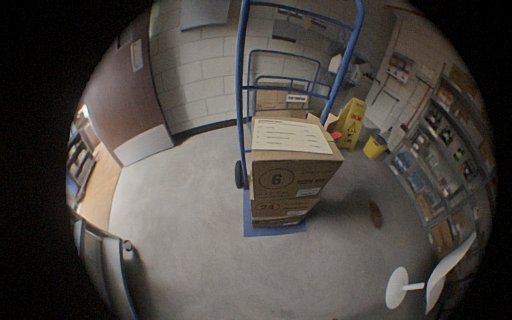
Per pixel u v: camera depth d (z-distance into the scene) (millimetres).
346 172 1144
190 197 739
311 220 805
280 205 467
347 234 771
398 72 780
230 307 395
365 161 1337
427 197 900
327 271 606
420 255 628
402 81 819
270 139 281
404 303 322
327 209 872
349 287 533
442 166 693
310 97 1334
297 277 573
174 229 579
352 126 1162
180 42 314
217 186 835
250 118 1315
